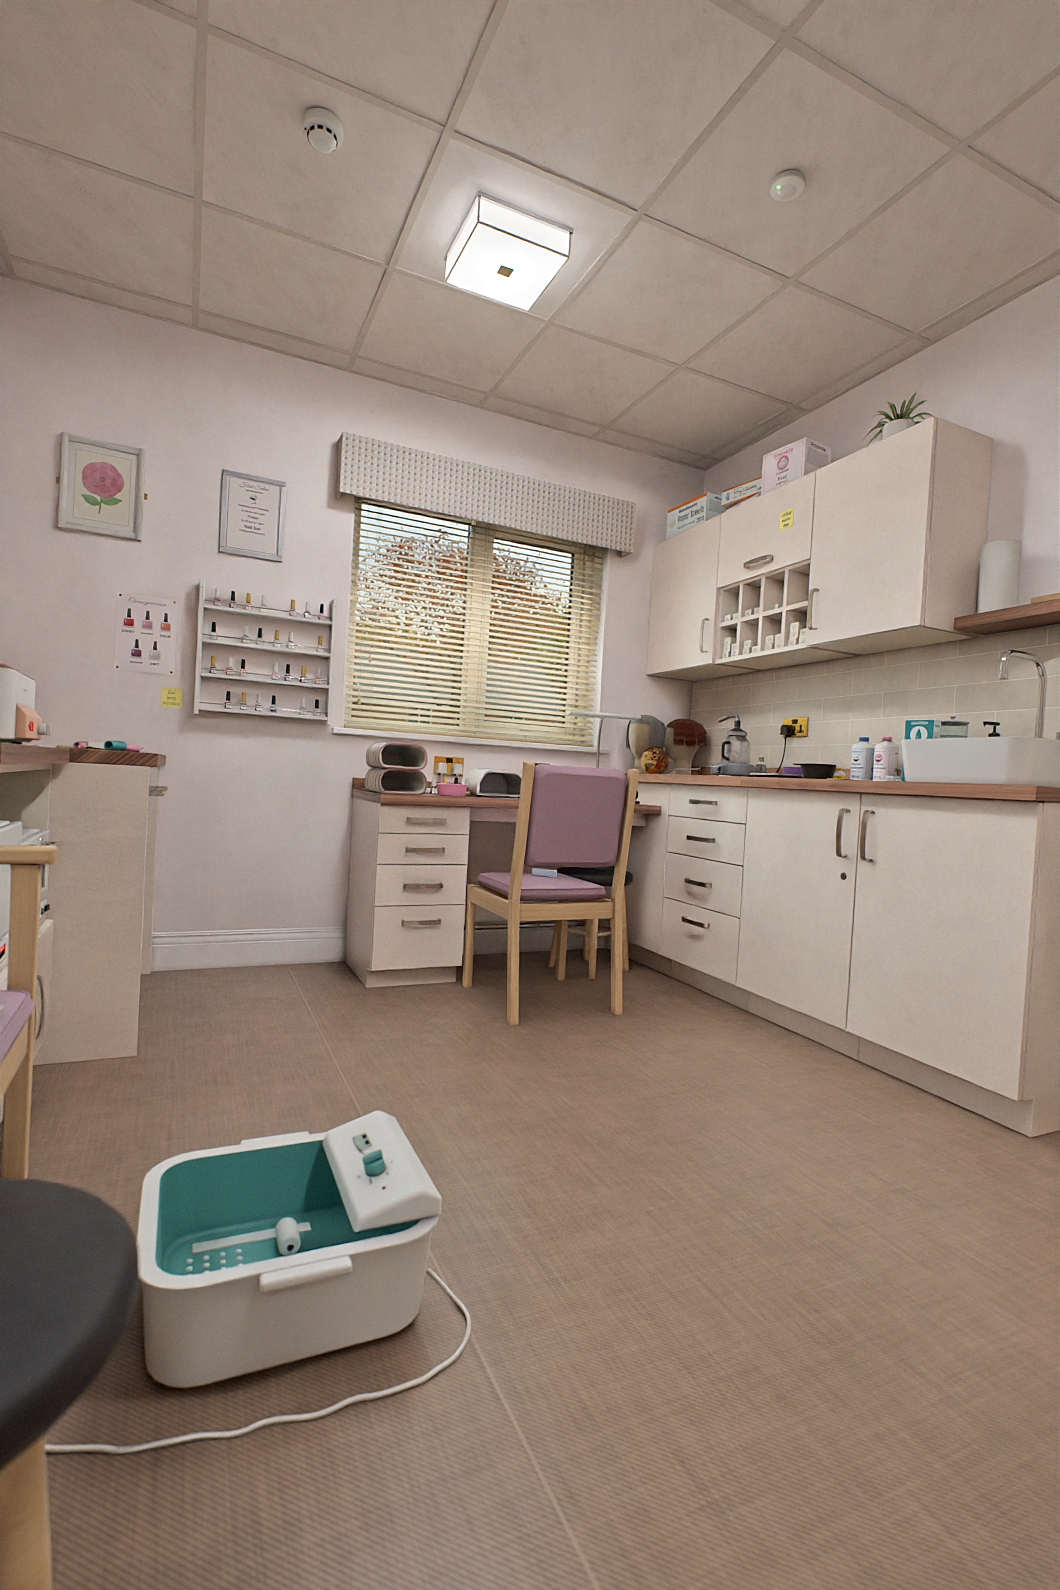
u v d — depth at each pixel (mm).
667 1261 1324
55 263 2588
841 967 2385
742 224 2235
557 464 3616
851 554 2693
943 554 2457
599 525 3614
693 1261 1328
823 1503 886
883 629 2554
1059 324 2357
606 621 3768
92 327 2790
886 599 2548
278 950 3149
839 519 2750
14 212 2352
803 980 2528
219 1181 1288
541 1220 1426
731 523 3304
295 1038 2308
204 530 2979
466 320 2785
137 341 2853
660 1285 1259
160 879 2965
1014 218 2153
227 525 3008
